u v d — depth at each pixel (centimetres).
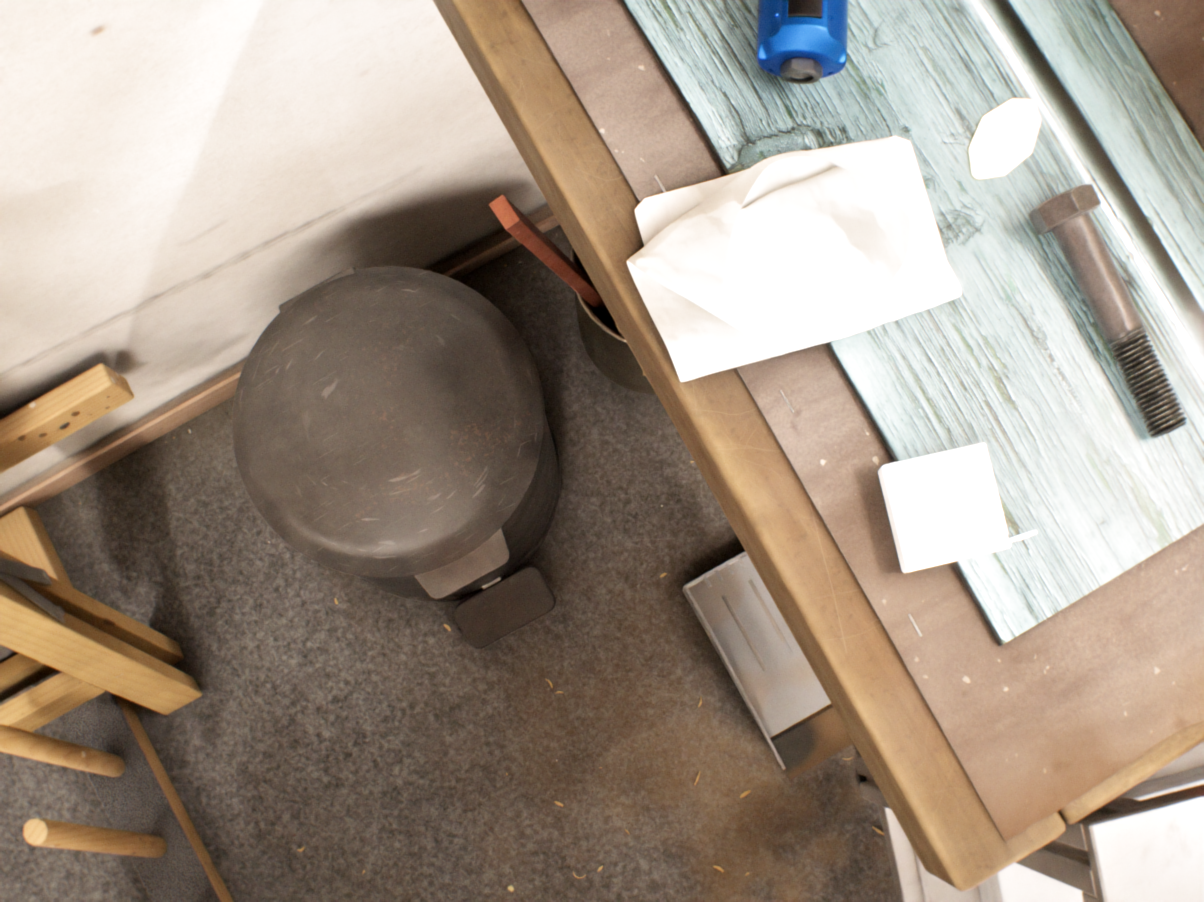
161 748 162.3
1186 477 77.3
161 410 161.7
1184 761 147.1
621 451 167.0
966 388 78.0
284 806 161.4
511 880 160.3
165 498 166.3
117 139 104.3
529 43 81.4
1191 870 77.3
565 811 161.4
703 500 166.2
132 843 146.4
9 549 161.0
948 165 79.7
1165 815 77.7
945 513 75.5
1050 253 79.0
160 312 137.8
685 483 166.5
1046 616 76.3
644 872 160.4
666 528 165.8
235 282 140.9
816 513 77.7
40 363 133.3
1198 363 78.2
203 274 135.0
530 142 82.0
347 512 127.9
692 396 78.5
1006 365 78.1
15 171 100.5
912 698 76.3
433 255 163.7
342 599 164.7
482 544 129.9
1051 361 78.2
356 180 133.9
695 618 164.4
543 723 162.8
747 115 80.1
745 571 164.8
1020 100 80.0
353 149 127.5
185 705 163.0
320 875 160.4
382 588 162.3
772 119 80.1
